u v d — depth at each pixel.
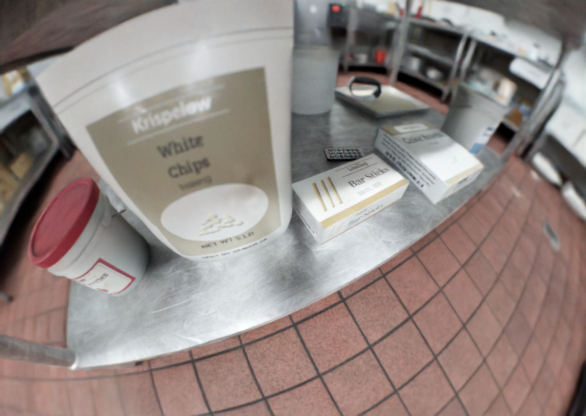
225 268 0.325
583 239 0.465
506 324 0.366
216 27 0.111
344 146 0.551
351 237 0.361
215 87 0.143
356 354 0.408
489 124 0.428
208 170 0.184
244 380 0.368
